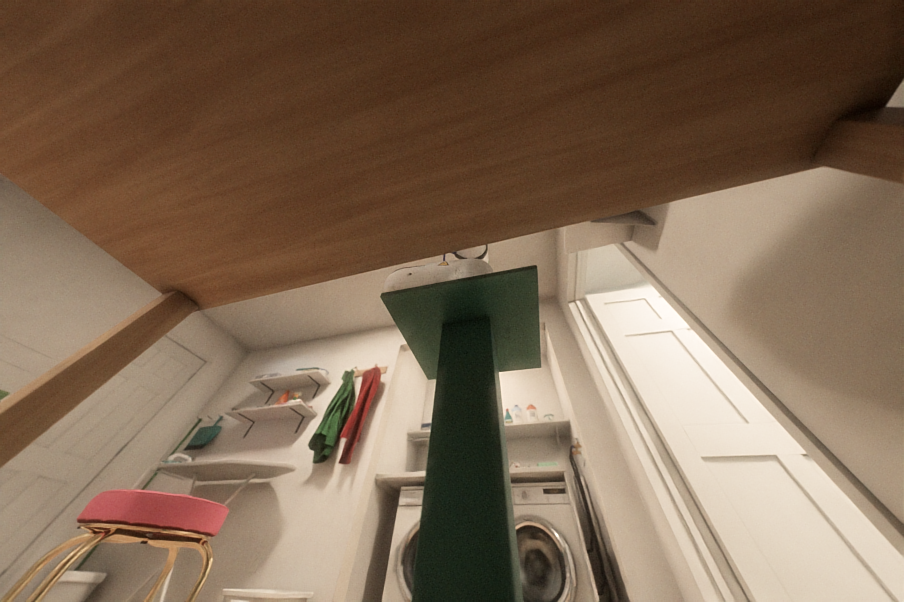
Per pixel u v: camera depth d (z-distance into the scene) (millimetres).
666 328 1709
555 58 279
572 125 318
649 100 299
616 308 1946
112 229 440
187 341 2852
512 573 236
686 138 323
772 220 470
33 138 350
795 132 314
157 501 621
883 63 272
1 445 325
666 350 1604
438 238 428
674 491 1120
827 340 420
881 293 350
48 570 1838
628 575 1170
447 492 295
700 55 273
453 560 251
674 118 310
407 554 1663
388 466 2211
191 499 660
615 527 1296
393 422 2422
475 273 604
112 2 263
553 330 2339
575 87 294
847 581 850
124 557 1861
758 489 1055
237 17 267
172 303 516
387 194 383
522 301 468
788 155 331
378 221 412
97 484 2099
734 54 272
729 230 560
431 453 332
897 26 254
